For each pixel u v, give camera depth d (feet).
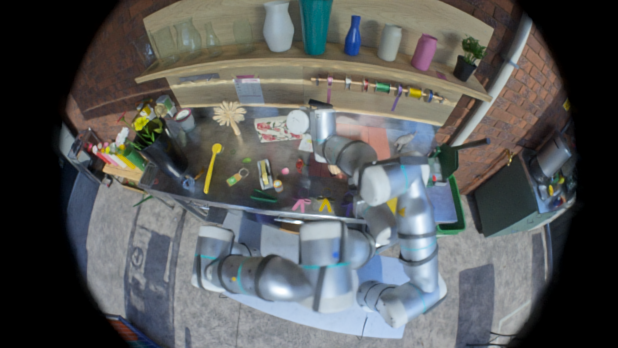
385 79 2.885
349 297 1.012
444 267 4.872
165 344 2.957
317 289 1.000
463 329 3.550
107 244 4.385
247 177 3.158
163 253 4.778
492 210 4.800
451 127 3.618
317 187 3.099
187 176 2.875
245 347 3.561
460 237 5.384
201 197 2.914
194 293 4.261
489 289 4.172
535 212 2.919
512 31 1.433
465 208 5.978
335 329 2.224
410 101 3.178
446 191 3.096
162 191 2.918
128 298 3.489
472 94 2.057
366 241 1.478
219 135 3.665
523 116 2.756
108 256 4.120
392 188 1.336
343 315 2.349
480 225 5.572
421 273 1.370
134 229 5.032
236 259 1.376
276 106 3.617
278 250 2.882
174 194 2.908
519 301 3.425
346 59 2.149
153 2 1.565
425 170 1.438
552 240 4.251
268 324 4.040
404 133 3.828
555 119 2.267
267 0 1.928
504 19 1.346
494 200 4.773
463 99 2.951
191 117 3.592
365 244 1.426
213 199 2.909
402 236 1.439
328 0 1.570
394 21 2.041
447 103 3.044
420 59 2.031
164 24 1.965
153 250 4.764
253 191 3.022
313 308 0.960
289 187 3.084
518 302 3.418
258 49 2.308
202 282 1.388
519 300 3.454
